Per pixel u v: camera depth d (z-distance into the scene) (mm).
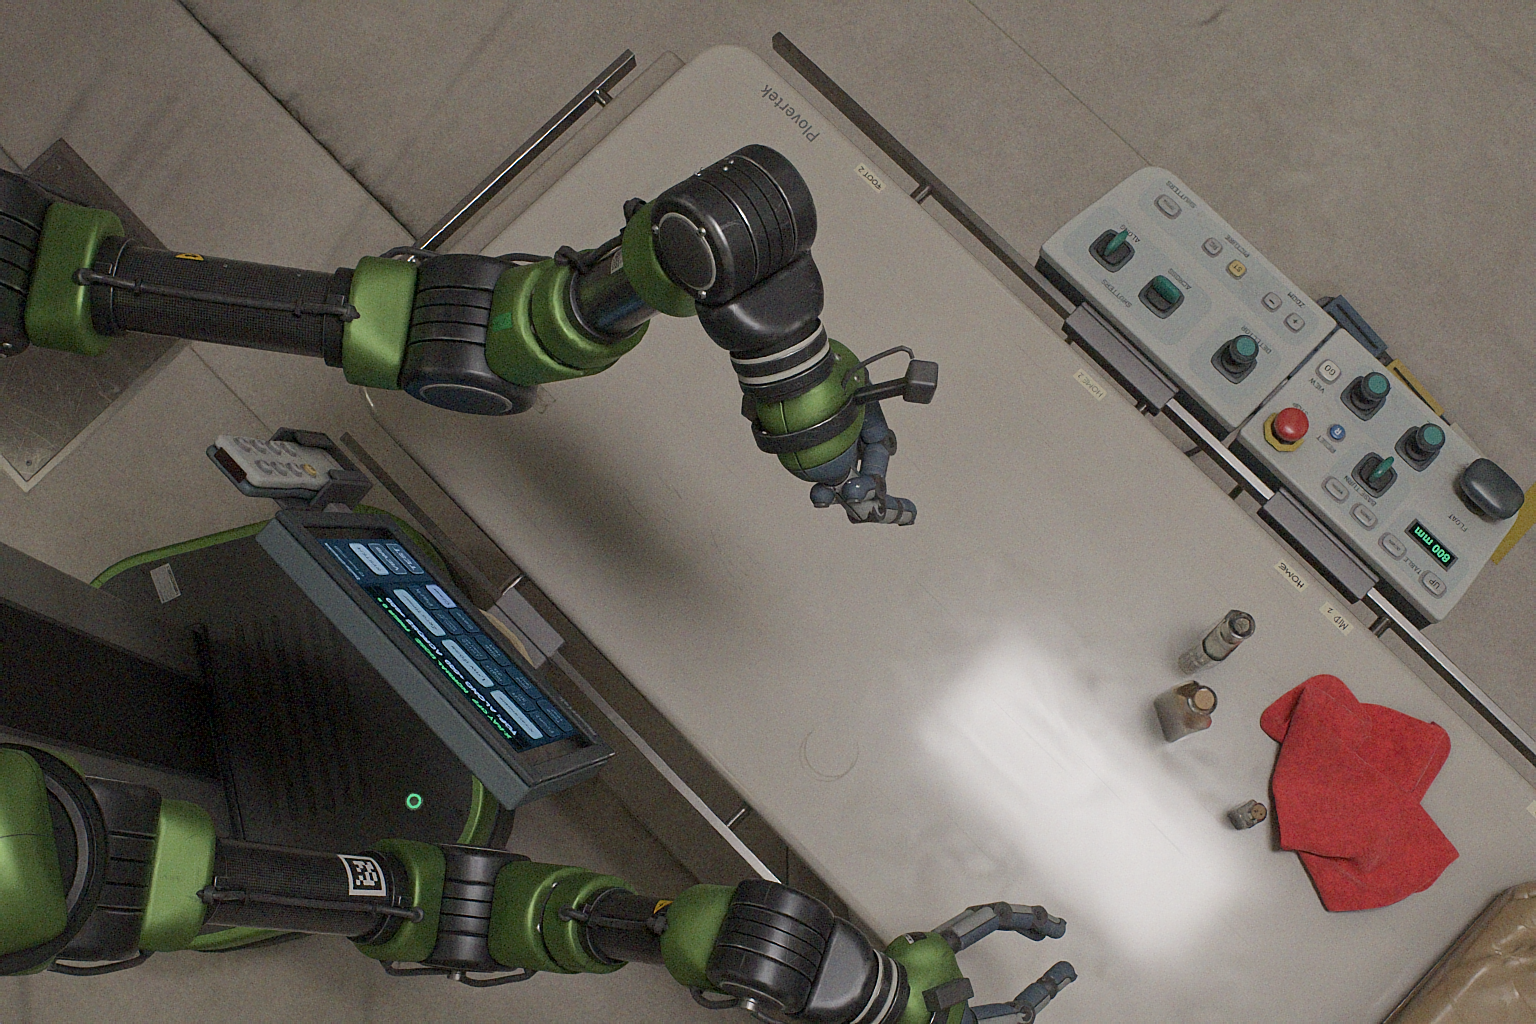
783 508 1639
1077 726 1596
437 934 1457
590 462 1650
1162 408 1678
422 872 1428
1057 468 1643
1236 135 2557
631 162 1707
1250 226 2530
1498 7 2592
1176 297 1643
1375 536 1617
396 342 1315
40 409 2501
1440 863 1555
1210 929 1560
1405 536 1619
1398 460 1639
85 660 1773
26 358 2516
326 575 1394
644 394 1662
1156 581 1621
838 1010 1265
